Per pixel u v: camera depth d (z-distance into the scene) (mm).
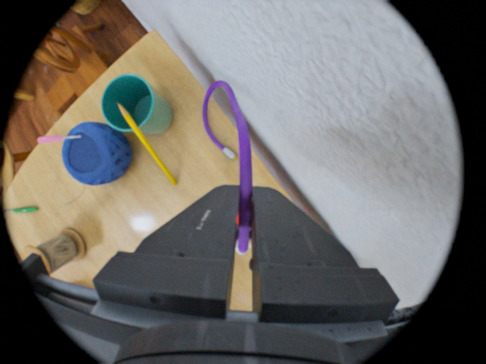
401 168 86
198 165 357
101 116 355
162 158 358
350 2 52
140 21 989
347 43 66
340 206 225
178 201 364
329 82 93
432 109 52
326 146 149
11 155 679
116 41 1057
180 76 345
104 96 265
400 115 67
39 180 371
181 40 392
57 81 985
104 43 1060
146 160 359
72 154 292
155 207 366
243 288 374
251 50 145
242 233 124
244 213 118
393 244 151
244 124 143
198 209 95
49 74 1085
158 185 362
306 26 78
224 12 134
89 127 288
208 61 313
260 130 341
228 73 257
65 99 992
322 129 135
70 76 910
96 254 379
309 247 71
